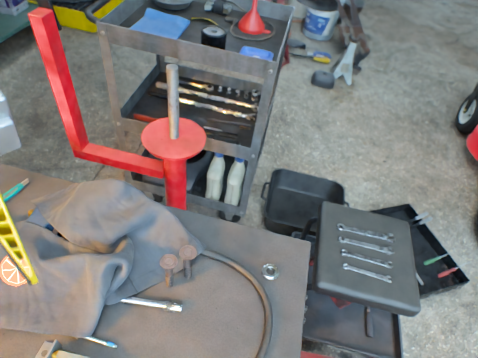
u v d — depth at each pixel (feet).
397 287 3.222
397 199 5.882
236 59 3.085
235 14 3.998
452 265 4.965
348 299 3.203
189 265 1.556
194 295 1.603
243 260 1.757
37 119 6.085
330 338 3.850
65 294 1.505
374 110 7.625
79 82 6.958
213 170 4.427
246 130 4.279
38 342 1.393
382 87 8.341
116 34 3.161
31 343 1.387
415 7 12.464
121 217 1.624
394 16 11.602
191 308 1.561
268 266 1.722
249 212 5.297
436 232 5.502
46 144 5.713
